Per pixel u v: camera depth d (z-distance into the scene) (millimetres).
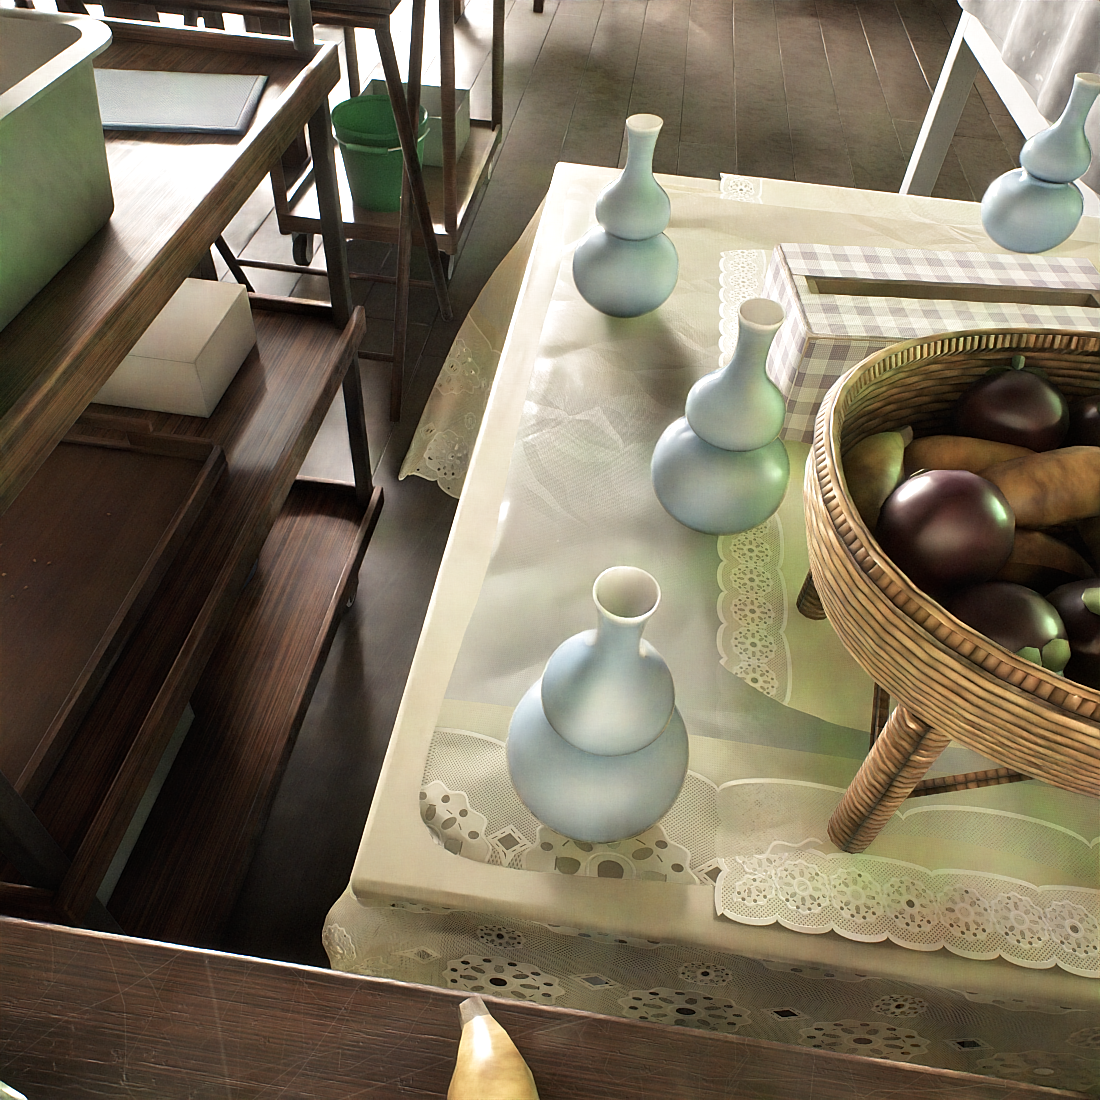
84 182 670
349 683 1384
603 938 435
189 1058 306
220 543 922
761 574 583
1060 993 418
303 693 1166
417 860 443
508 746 435
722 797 474
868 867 452
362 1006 320
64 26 653
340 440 1762
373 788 1268
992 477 416
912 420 486
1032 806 480
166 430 1035
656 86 3084
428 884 435
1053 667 342
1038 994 419
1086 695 308
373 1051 311
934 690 347
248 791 1089
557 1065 311
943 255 696
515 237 2336
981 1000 428
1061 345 464
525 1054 313
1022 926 436
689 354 744
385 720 1344
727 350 751
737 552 595
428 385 1895
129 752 739
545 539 592
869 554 349
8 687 786
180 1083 301
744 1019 487
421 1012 320
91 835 690
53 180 632
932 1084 313
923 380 472
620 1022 321
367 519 1382
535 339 748
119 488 958
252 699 1176
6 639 820
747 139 2830
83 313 634
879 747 404
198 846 1039
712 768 484
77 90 638
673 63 3241
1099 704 307
